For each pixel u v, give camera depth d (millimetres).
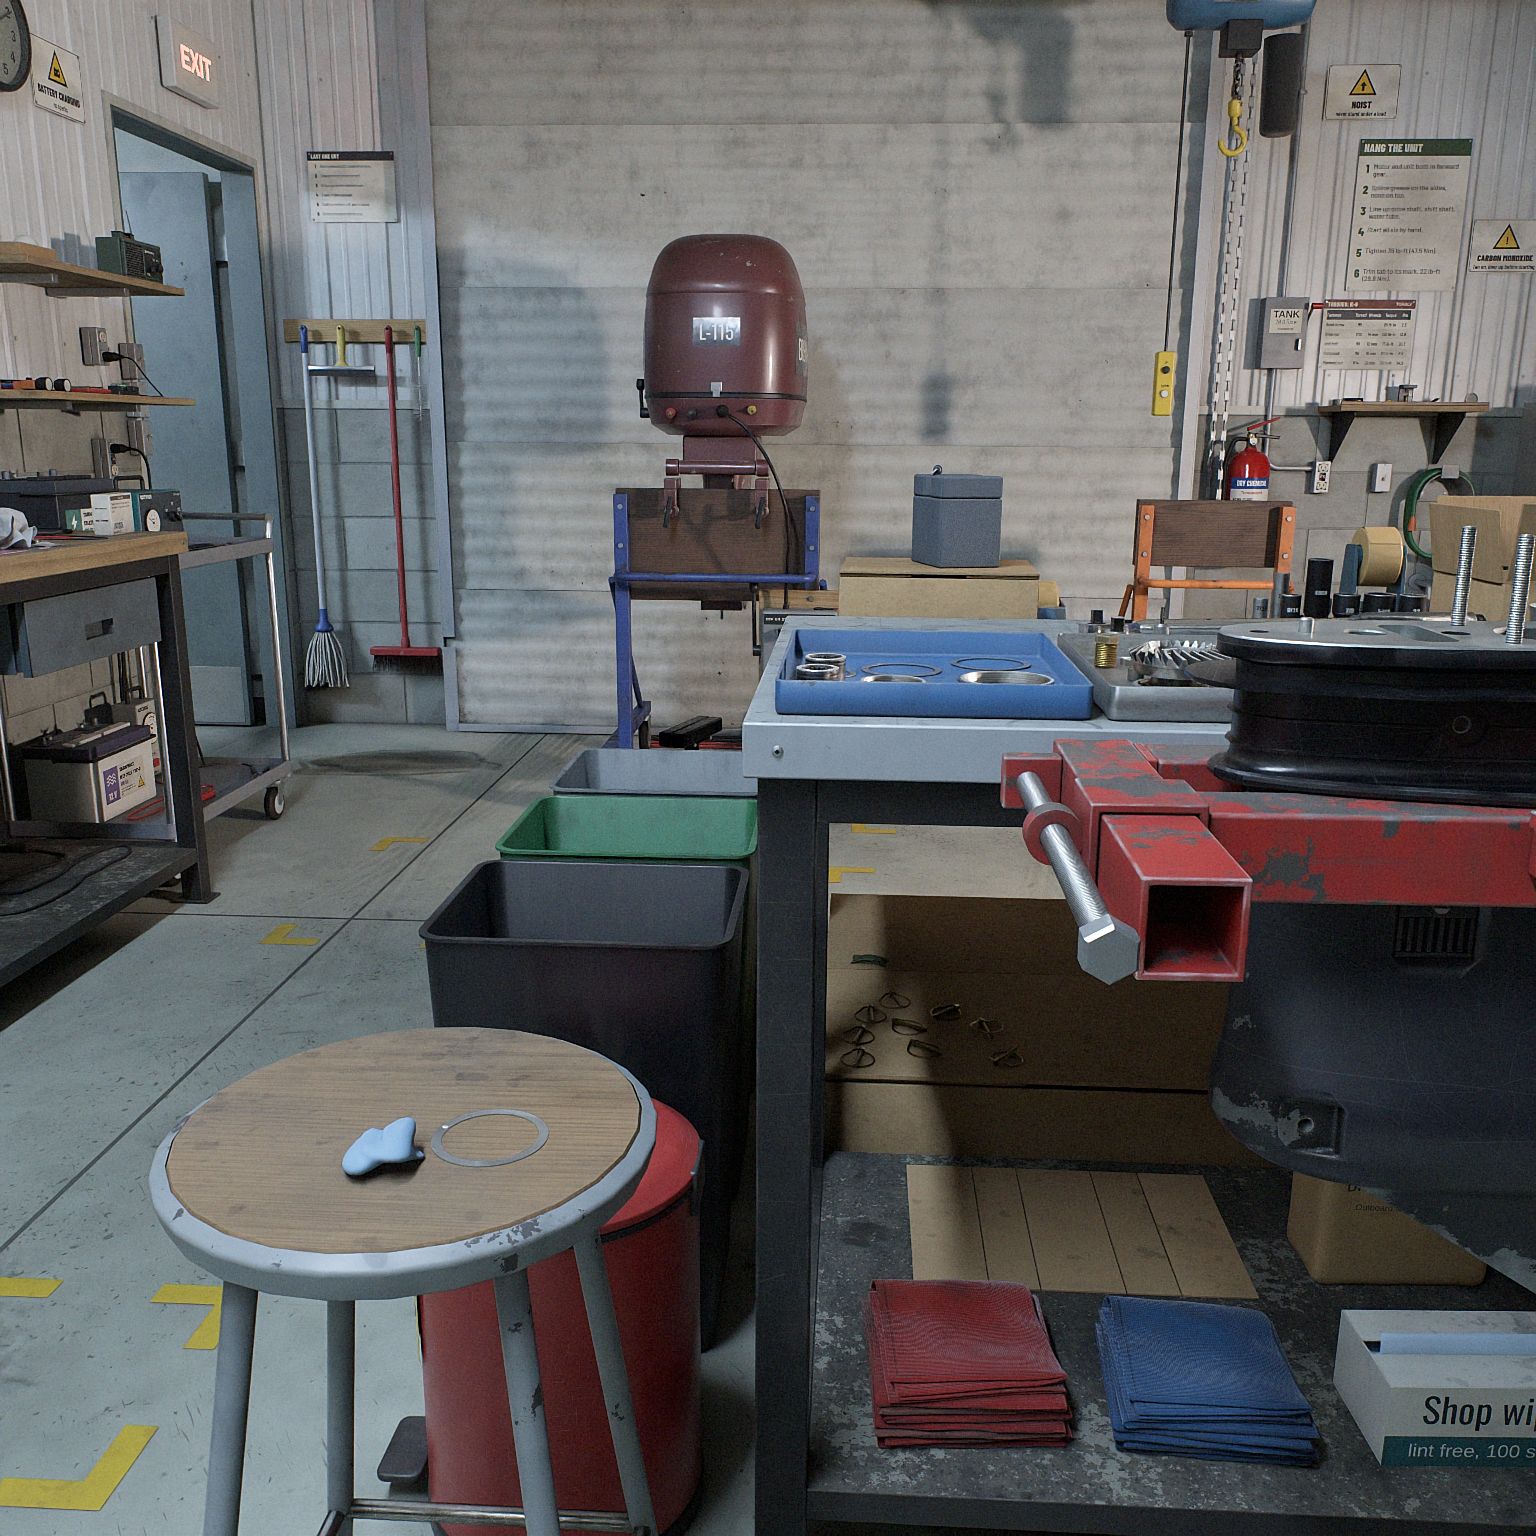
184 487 5212
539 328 5049
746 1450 1577
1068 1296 1634
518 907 1899
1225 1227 1774
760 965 1200
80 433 3875
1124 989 2310
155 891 3479
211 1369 1706
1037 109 4810
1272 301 4873
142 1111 2352
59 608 2774
